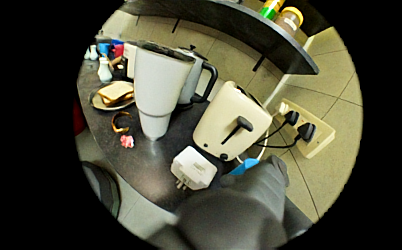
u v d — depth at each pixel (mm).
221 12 162
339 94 77
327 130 79
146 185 90
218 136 185
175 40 384
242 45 339
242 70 402
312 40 189
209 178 100
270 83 391
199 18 248
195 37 362
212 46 374
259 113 151
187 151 117
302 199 67
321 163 76
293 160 143
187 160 105
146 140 155
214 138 191
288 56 192
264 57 336
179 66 88
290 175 126
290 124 179
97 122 83
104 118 102
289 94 286
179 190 118
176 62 81
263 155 259
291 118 170
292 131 169
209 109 182
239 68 401
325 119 104
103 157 315
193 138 227
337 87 83
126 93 173
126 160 95
